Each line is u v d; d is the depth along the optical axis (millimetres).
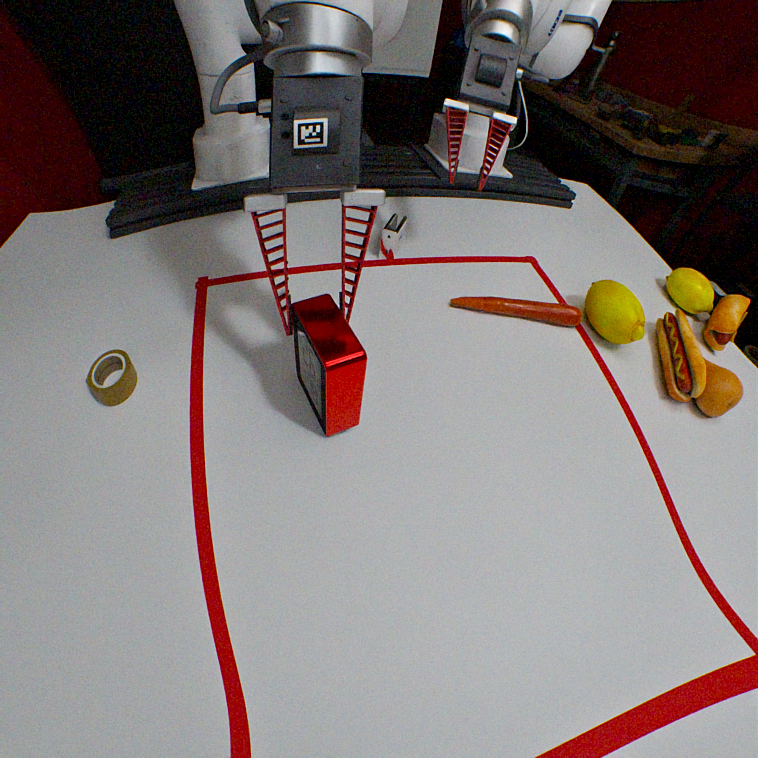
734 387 377
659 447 391
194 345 404
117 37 774
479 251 548
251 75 419
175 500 311
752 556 321
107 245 503
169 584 269
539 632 275
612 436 393
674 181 1390
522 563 311
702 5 1423
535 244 584
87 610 241
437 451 365
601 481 362
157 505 305
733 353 520
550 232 617
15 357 369
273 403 376
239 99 431
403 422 379
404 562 306
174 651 237
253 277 471
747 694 256
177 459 332
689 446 397
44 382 355
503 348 445
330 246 518
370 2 190
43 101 806
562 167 2390
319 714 226
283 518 316
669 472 373
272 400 377
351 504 330
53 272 462
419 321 454
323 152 234
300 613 274
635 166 1253
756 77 1280
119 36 774
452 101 377
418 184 602
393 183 590
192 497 315
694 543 325
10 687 215
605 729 232
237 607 269
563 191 654
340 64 199
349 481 341
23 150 718
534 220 633
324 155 239
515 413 397
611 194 1399
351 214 569
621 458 379
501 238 578
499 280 515
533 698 241
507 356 439
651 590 296
